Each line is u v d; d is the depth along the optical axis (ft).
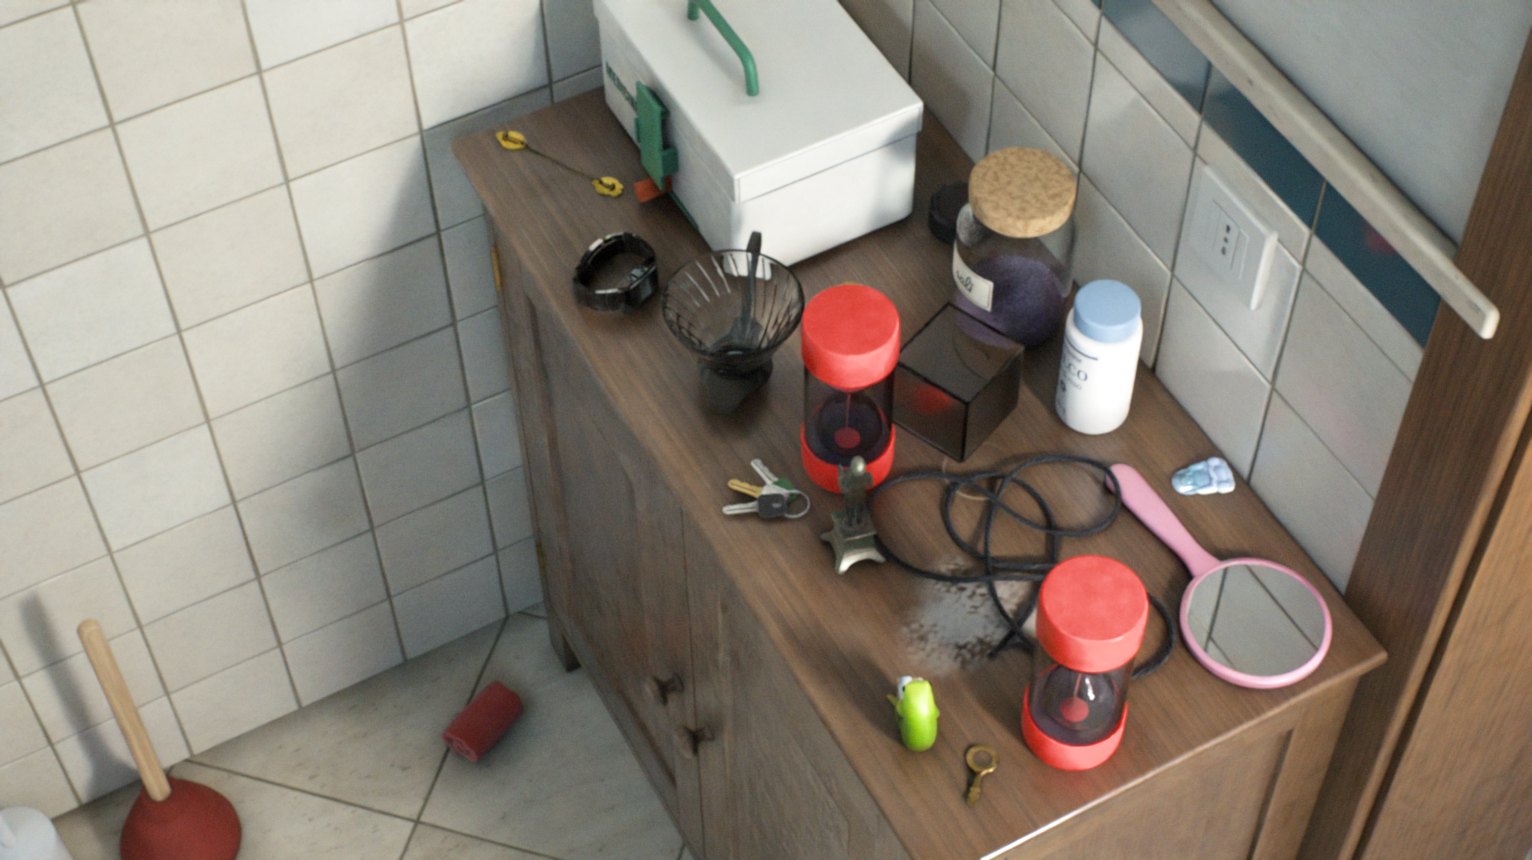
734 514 5.936
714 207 6.318
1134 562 5.825
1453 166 4.732
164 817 8.079
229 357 7.202
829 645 5.679
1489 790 6.443
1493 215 4.588
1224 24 5.251
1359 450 5.435
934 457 6.045
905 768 5.458
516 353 7.382
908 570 5.805
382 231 7.143
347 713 8.719
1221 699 5.567
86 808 8.476
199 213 6.727
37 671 7.822
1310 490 5.720
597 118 6.870
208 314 7.024
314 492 7.869
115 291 6.771
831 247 6.493
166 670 8.159
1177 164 5.688
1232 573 5.759
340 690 8.784
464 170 6.762
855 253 6.510
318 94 6.622
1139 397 6.165
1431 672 5.595
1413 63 4.719
